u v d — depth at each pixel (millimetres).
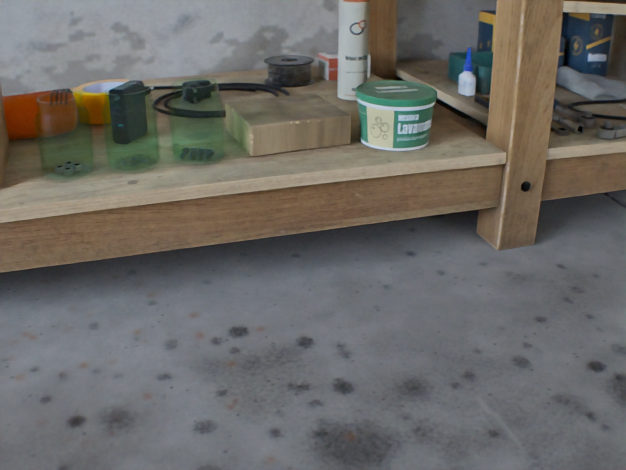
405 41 1541
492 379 742
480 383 736
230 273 966
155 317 860
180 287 929
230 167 899
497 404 702
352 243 1051
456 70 1335
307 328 840
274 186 875
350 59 1181
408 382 741
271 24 1435
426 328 838
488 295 908
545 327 834
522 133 947
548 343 802
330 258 1007
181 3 1360
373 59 1442
